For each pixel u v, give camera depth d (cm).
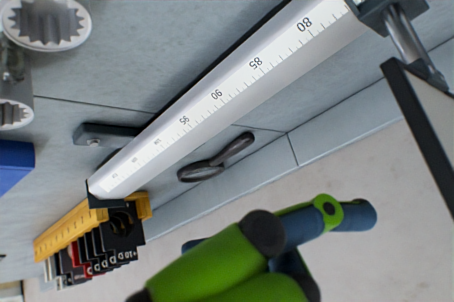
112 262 62.1
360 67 43.0
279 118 51.3
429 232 44.7
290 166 56.9
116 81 32.6
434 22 37.6
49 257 76.5
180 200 76.4
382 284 48.4
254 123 50.6
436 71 21.6
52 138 39.3
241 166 64.4
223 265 12.5
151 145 39.4
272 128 54.3
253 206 65.5
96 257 63.9
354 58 40.5
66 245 71.3
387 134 49.1
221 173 67.9
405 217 46.9
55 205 61.3
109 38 27.2
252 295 12.0
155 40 28.8
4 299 153.3
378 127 47.3
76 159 46.1
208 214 74.0
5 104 26.7
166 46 29.9
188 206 74.4
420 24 37.2
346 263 52.3
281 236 14.9
